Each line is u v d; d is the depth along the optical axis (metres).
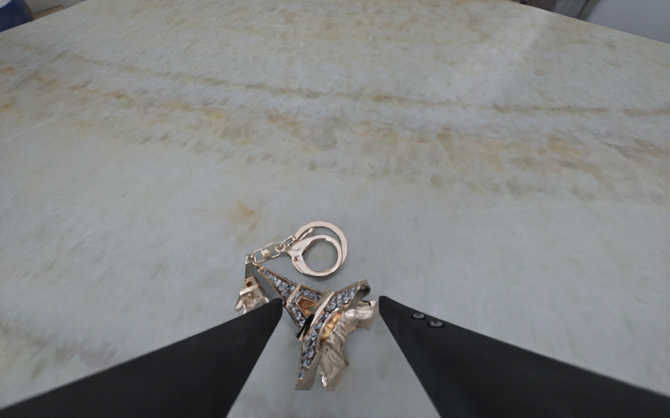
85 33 0.276
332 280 0.125
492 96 0.187
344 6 0.274
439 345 0.053
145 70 0.232
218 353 0.051
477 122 0.175
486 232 0.134
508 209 0.140
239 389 0.056
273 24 0.262
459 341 0.054
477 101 0.185
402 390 0.102
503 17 0.243
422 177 0.154
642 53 0.203
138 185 0.163
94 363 0.113
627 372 0.101
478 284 0.121
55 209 0.157
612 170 0.149
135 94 0.214
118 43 0.261
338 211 0.145
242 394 0.104
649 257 0.122
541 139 0.164
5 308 0.128
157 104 0.205
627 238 0.128
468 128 0.172
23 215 0.156
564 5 0.782
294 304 0.104
